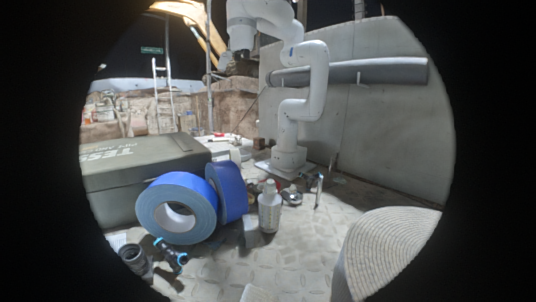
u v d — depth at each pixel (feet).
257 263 0.887
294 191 1.503
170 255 0.727
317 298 0.681
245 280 0.781
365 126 1.837
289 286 0.753
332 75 1.754
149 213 0.878
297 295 0.704
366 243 0.738
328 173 1.901
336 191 1.680
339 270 0.680
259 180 1.878
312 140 2.451
